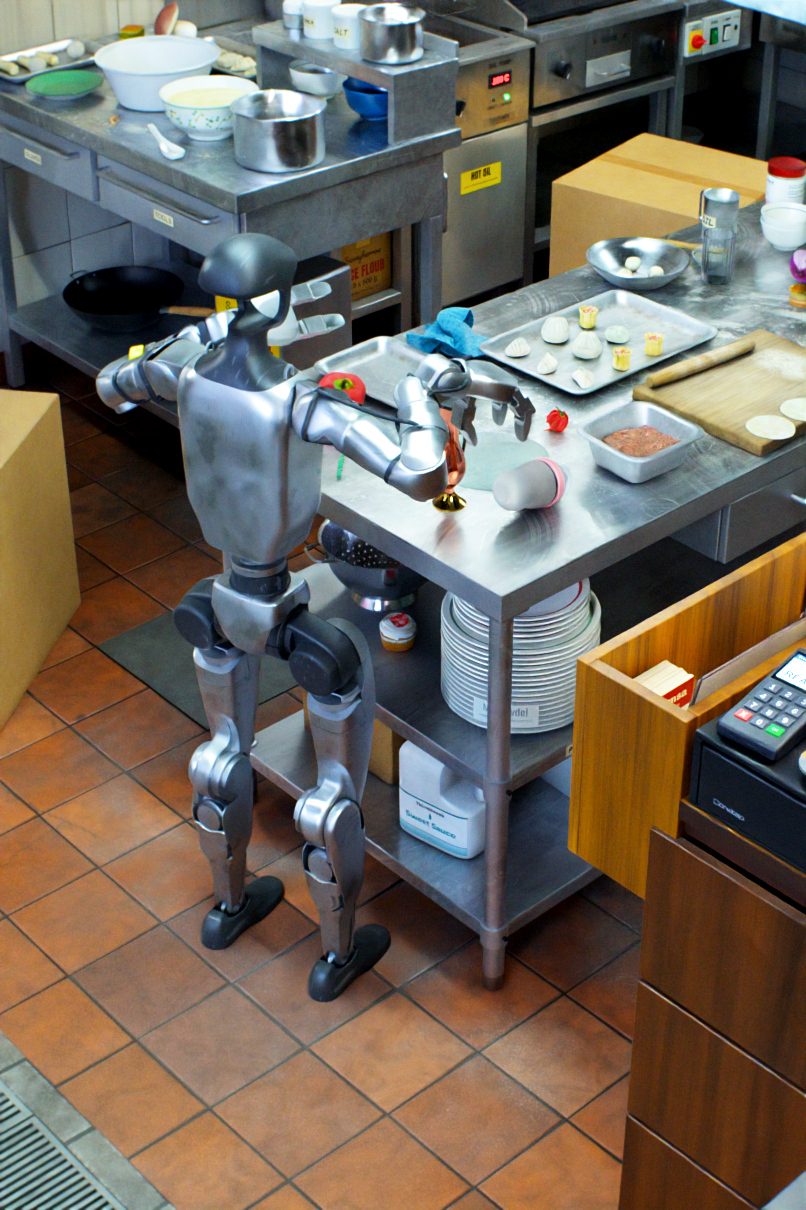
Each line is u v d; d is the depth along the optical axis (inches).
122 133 168.96
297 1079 123.26
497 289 217.60
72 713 155.82
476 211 207.23
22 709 156.12
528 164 211.23
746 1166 91.50
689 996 89.82
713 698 84.76
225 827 128.16
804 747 82.06
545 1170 117.56
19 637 155.35
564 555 115.47
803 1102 86.47
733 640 95.05
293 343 173.92
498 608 112.10
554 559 115.05
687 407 130.25
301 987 130.42
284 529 111.05
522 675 121.73
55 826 143.74
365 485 121.88
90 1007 127.91
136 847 142.25
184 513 183.27
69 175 176.70
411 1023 127.89
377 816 137.39
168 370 110.81
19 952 132.06
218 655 122.60
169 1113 120.30
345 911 127.31
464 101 199.14
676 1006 90.93
